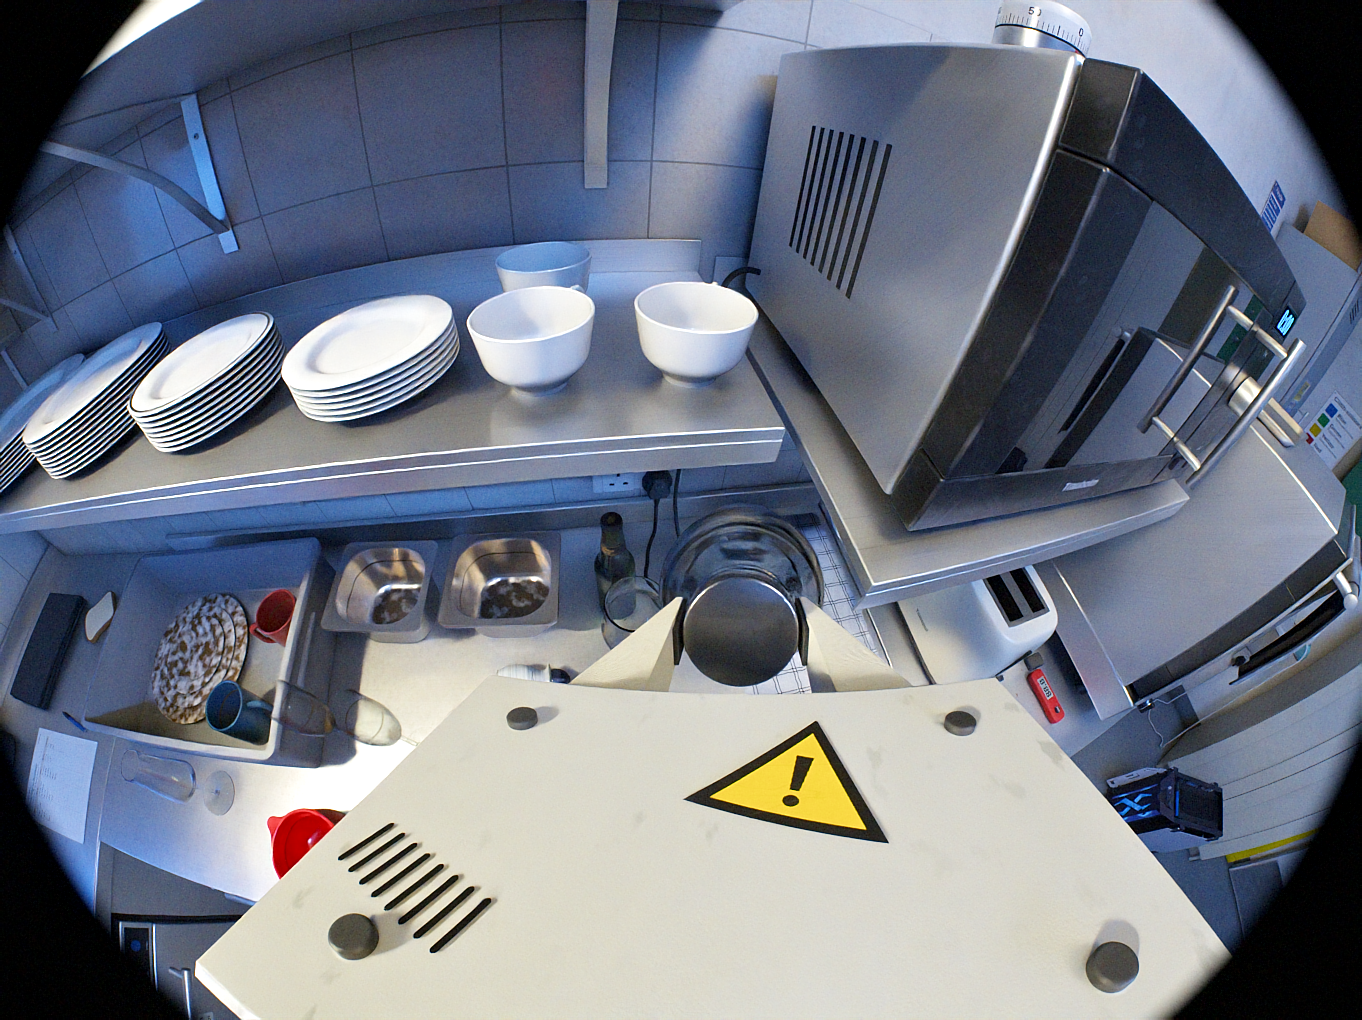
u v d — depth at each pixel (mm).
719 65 321
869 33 296
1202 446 292
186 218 268
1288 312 152
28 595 377
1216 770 817
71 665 377
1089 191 103
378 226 372
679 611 180
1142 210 103
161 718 406
